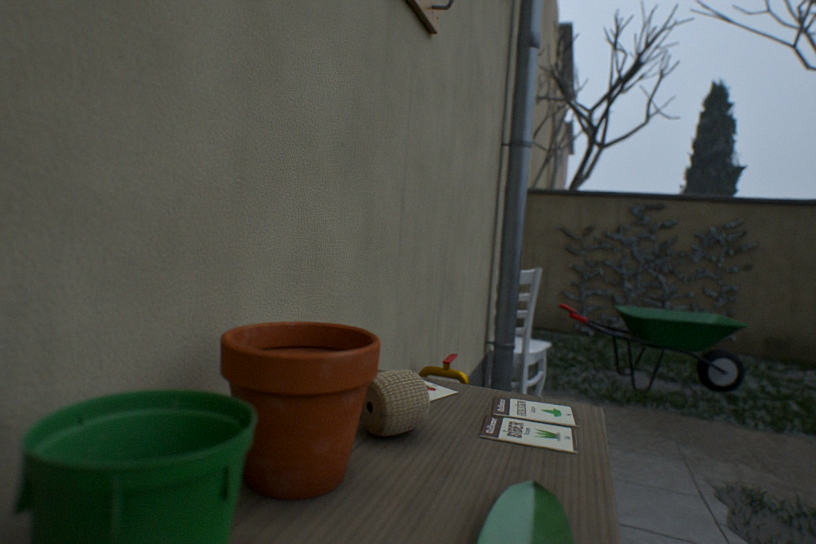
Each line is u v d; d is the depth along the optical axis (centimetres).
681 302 563.0
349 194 87.8
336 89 80.3
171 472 27.7
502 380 240.4
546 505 45.9
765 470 258.7
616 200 582.0
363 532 42.4
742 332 544.4
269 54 63.0
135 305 46.8
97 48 41.0
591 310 591.3
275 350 56.2
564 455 60.7
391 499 48.0
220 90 55.2
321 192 78.3
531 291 272.3
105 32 41.5
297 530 42.0
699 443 285.9
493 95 209.8
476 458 58.2
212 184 55.3
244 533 41.0
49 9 37.6
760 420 334.0
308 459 45.9
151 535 28.0
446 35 136.7
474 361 220.0
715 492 228.5
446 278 159.7
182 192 51.2
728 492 227.8
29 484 28.8
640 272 573.3
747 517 211.3
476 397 80.2
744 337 543.9
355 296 93.8
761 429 317.0
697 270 555.9
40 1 37.1
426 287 138.8
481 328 230.5
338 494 48.2
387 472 53.3
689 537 192.0
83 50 39.9
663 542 187.0
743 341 544.3
